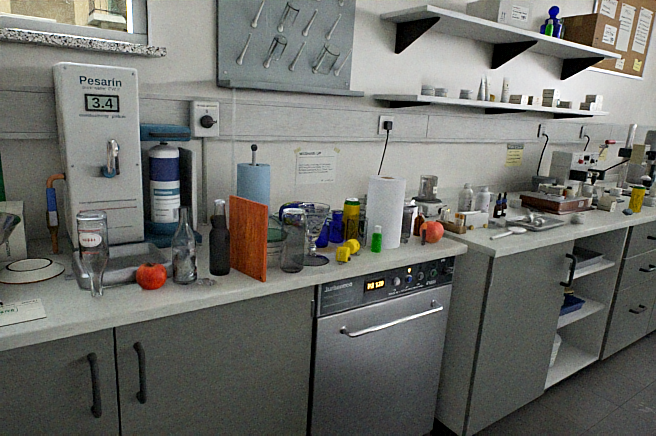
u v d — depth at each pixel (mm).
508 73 2548
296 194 1918
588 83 3071
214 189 1700
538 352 1943
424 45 2135
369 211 1488
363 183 2119
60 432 953
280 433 1319
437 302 1589
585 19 2531
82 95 1141
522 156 2822
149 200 1493
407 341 1543
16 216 1101
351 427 1479
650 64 3538
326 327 1309
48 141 1359
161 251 1331
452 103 1968
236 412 1209
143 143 1441
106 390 989
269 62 1683
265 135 1720
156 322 1019
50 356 907
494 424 2007
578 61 2766
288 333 1248
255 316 1171
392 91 2089
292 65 1724
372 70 1994
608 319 2355
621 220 2147
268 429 1289
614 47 2671
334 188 2027
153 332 1020
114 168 1224
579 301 2284
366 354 1437
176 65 1518
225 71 1593
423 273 1508
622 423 2065
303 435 1376
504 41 2322
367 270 1325
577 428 2013
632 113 3559
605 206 2351
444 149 2389
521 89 2653
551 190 2329
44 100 1292
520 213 2170
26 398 899
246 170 1520
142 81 1469
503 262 1612
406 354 1557
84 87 1140
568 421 2056
